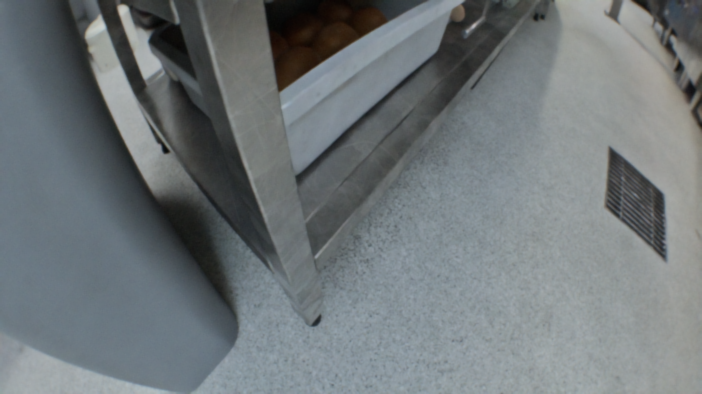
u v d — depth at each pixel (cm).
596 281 53.0
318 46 55.8
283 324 50.9
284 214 26.3
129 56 51.7
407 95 53.1
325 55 55.9
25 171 10.7
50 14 9.2
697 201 64.7
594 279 53.3
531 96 88.8
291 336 49.7
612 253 56.6
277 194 24.2
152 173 70.5
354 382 45.6
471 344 48.4
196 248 58.7
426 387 44.8
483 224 62.0
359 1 68.5
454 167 70.7
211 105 17.8
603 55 118.8
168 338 31.1
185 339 34.4
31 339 13.4
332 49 55.0
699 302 44.3
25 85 8.9
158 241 25.5
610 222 61.7
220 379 44.7
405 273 56.4
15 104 8.6
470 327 50.1
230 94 15.9
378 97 49.5
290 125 33.5
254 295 53.7
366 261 57.8
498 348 47.6
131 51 51.6
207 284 38.3
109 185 18.0
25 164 10.5
